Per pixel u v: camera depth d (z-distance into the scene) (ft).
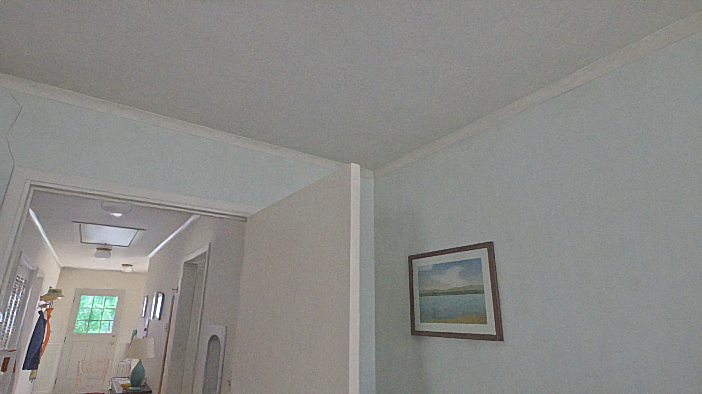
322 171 7.325
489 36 4.054
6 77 4.778
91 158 5.175
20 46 4.259
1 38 4.134
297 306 4.291
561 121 4.788
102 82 4.922
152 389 12.664
